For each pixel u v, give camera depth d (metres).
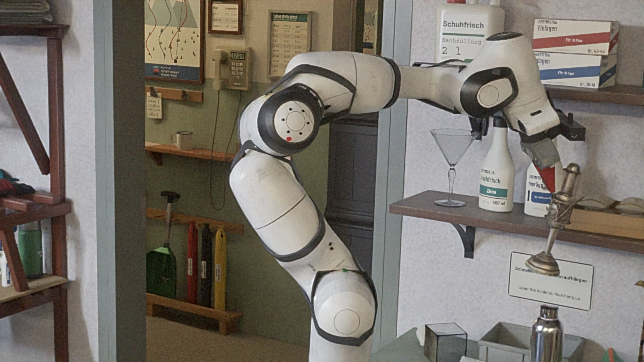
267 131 1.523
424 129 2.355
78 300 3.101
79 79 2.947
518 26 2.190
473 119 2.246
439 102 1.812
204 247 4.804
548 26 1.984
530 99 1.741
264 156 1.586
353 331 1.543
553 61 2.000
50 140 3.019
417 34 2.326
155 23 4.851
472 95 1.696
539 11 2.159
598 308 2.193
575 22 1.958
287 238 1.581
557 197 1.853
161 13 4.821
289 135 1.522
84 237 3.042
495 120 2.121
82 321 3.106
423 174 2.376
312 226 1.591
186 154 4.737
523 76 1.725
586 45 1.955
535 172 2.090
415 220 2.407
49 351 3.214
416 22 2.323
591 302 2.198
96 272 3.037
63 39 2.957
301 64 1.599
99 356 3.085
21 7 2.797
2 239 2.839
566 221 1.856
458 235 2.351
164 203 5.019
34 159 3.108
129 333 3.085
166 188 4.996
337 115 1.643
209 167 4.823
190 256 4.863
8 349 3.326
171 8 4.782
